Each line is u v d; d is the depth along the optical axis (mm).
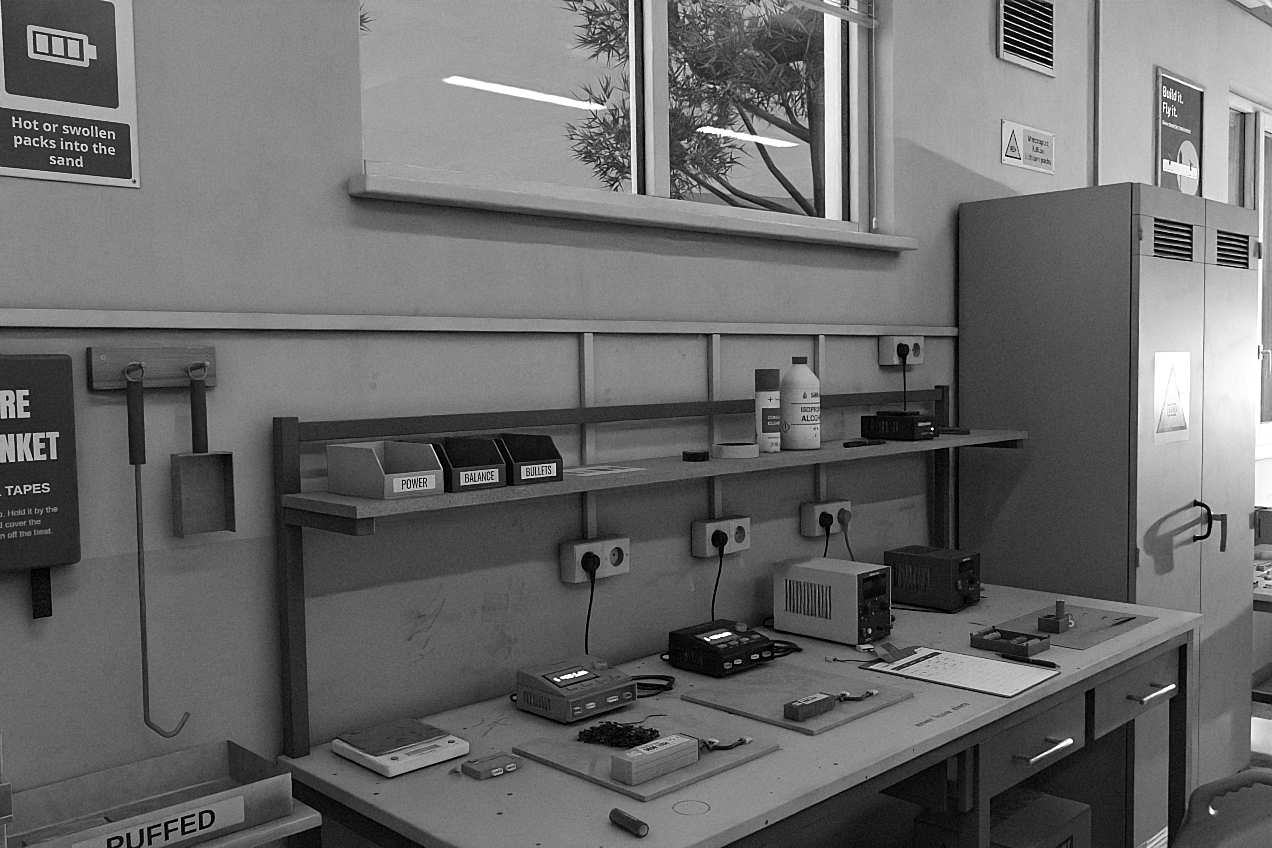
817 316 2783
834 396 2758
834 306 2830
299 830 1545
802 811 1640
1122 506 2904
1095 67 3804
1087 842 2751
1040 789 3107
